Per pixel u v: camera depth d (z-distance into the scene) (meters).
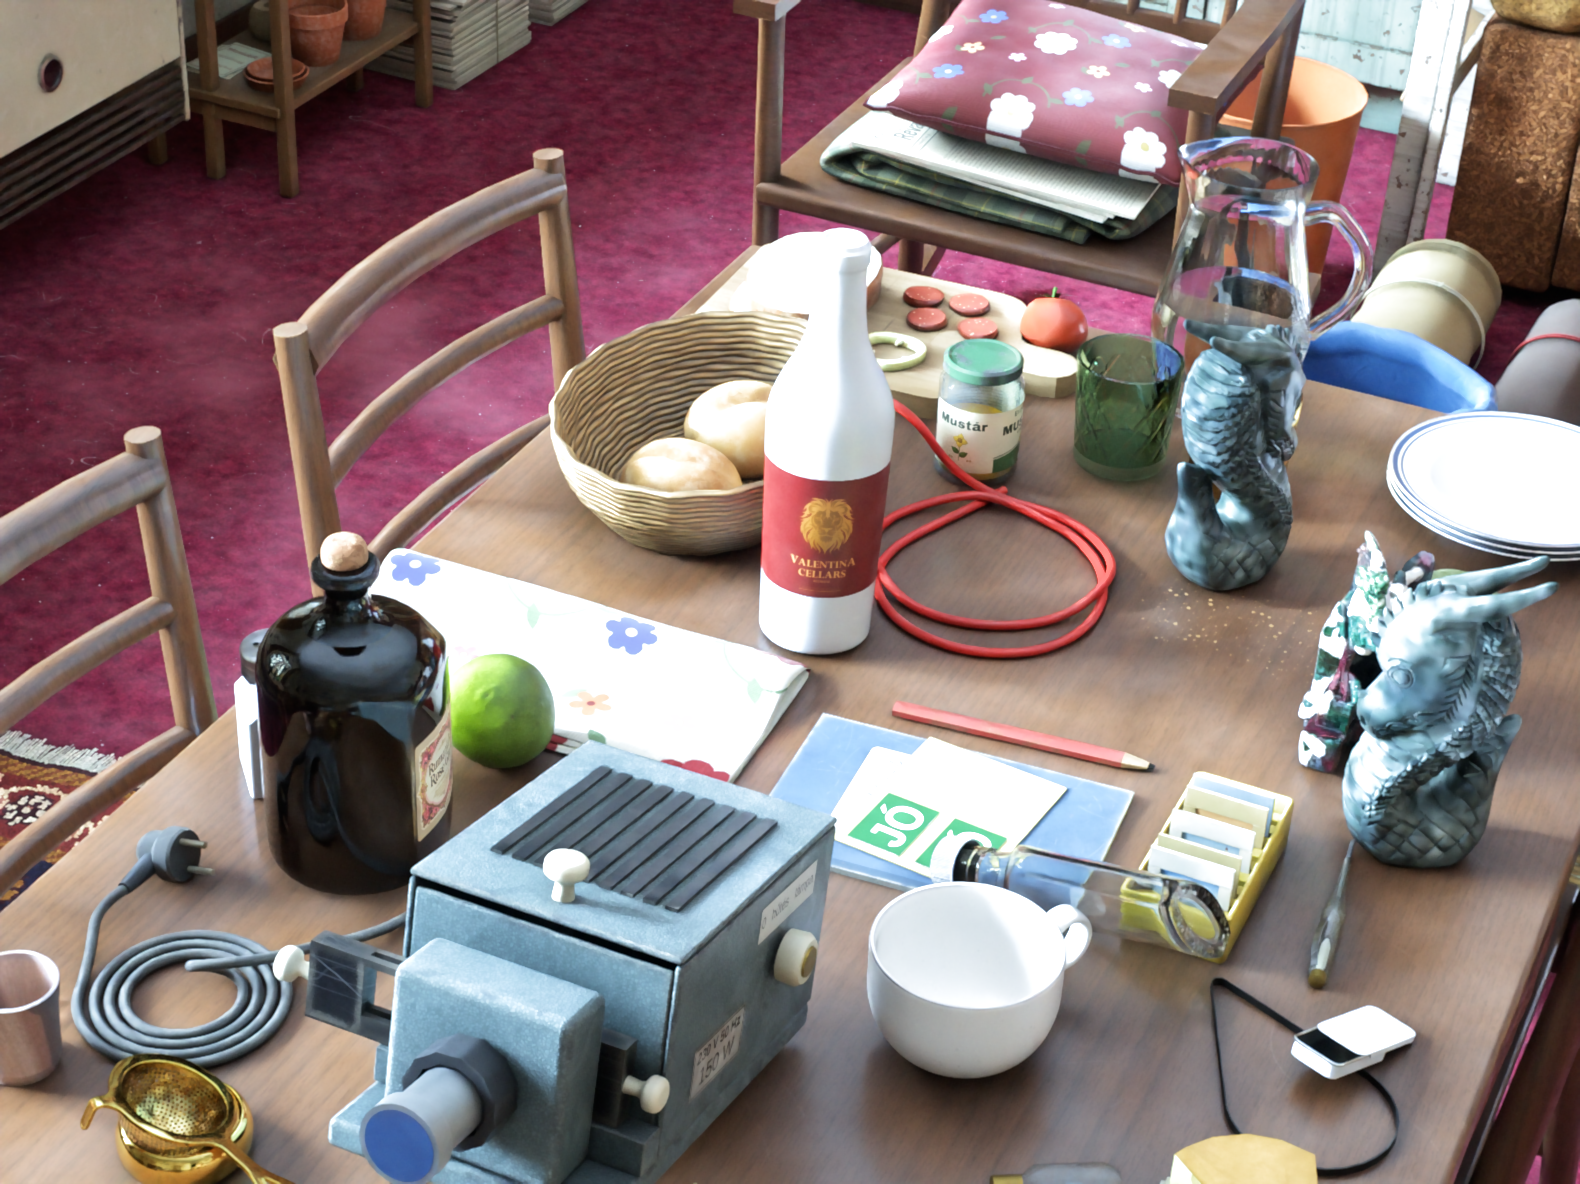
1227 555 1.951
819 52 4.740
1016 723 1.831
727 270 2.355
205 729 1.944
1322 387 2.228
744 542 1.970
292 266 4.004
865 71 4.681
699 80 4.620
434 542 1.984
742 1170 1.484
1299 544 2.030
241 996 1.571
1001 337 2.237
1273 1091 1.551
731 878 1.437
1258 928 1.667
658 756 1.775
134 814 1.713
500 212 2.190
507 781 1.756
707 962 1.386
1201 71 3.056
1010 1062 1.526
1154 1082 1.553
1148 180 3.202
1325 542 2.034
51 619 3.240
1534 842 1.748
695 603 1.933
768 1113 1.520
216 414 3.647
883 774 1.771
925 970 1.596
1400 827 1.703
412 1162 1.294
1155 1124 1.526
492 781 1.756
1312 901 1.691
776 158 3.322
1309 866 1.719
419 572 1.903
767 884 1.439
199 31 4.107
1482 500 2.060
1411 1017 1.607
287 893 1.657
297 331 1.970
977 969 1.598
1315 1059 1.541
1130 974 1.628
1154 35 3.398
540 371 3.779
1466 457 2.110
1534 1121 1.879
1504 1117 1.892
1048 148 3.222
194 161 4.280
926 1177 1.485
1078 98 3.242
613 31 4.779
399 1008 1.357
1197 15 4.542
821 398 1.788
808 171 3.366
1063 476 2.096
